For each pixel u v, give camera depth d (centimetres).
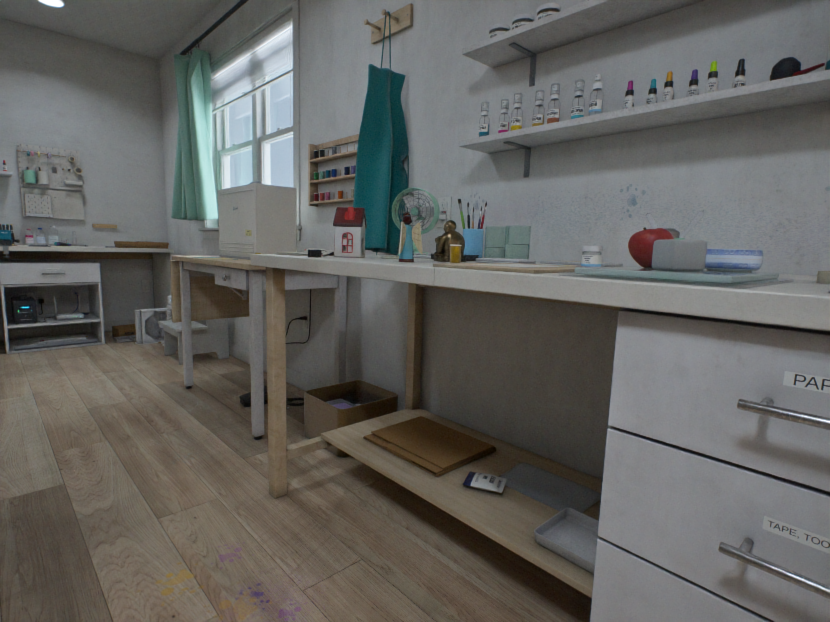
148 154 423.9
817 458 49.7
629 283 60.7
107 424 211.3
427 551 129.5
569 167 140.5
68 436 197.3
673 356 59.5
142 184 423.6
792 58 95.0
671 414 60.1
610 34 128.9
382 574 119.9
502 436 166.4
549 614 108.4
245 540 132.1
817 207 99.9
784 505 52.1
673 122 116.4
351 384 219.9
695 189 116.4
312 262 118.0
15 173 364.3
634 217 127.7
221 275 210.0
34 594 109.9
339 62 221.8
